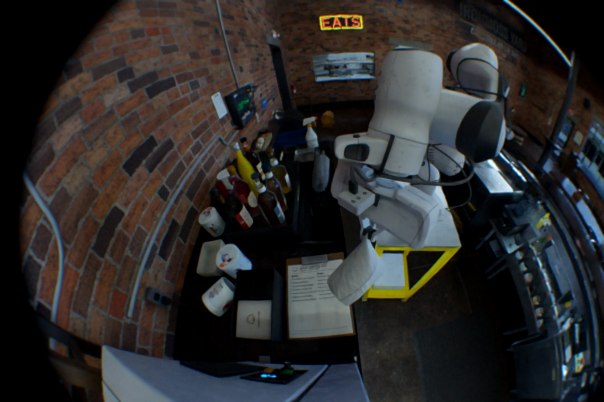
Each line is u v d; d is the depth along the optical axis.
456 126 0.181
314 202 0.877
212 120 0.946
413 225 0.243
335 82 4.245
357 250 0.359
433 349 1.201
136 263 0.409
